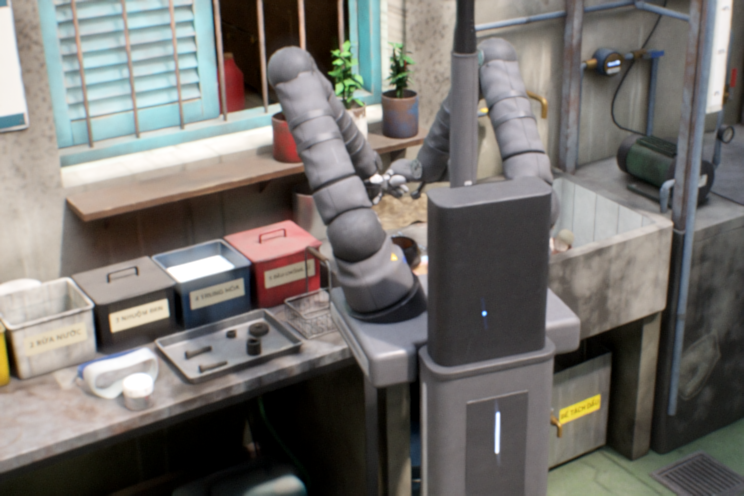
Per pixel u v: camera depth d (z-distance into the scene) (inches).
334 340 110.81
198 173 119.14
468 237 84.02
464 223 83.44
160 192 114.44
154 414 99.84
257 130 128.73
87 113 117.54
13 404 100.16
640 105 155.93
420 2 129.73
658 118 158.86
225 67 191.75
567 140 146.44
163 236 121.11
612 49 149.37
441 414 88.92
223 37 275.84
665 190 137.17
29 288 107.73
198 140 125.38
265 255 114.38
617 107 153.52
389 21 132.32
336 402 126.55
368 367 89.89
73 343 105.08
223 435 134.42
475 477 92.13
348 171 91.50
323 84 96.01
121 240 118.48
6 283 111.79
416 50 131.65
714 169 139.43
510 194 84.61
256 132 128.13
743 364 149.06
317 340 110.77
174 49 120.65
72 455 97.46
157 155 121.34
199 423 131.88
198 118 126.30
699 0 123.03
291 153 121.40
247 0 260.62
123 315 106.91
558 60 144.64
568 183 143.49
